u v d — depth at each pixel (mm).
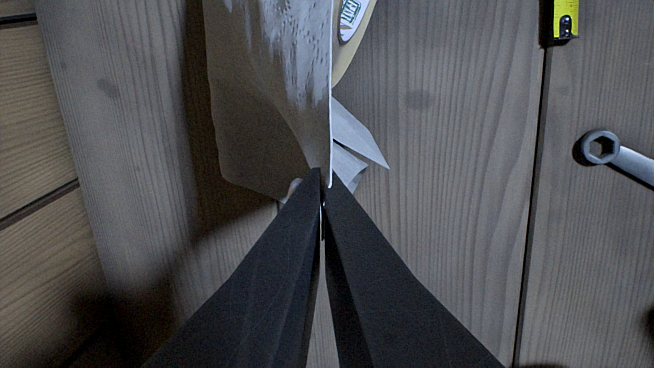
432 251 373
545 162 327
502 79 314
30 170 395
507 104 319
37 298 407
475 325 389
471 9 303
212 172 396
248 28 163
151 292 465
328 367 444
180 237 430
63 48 387
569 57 299
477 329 389
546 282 359
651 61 289
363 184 367
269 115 332
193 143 390
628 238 332
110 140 410
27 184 393
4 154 371
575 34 284
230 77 314
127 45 372
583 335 368
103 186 430
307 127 116
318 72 113
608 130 304
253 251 78
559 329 371
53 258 421
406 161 351
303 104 119
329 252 90
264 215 399
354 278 72
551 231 344
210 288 444
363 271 73
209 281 441
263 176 381
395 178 358
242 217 405
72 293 444
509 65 310
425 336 62
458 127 333
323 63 112
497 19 301
